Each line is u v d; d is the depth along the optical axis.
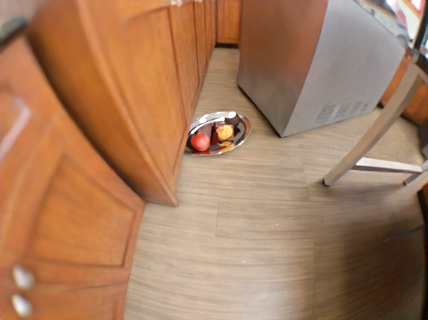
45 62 0.145
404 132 0.967
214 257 0.556
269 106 0.875
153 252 0.566
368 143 0.402
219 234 0.609
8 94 0.088
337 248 0.517
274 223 0.621
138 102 0.293
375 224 0.535
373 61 0.506
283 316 0.389
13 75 0.084
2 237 0.074
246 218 0.642
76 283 0.199
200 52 0.845
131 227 0.473
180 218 0.650
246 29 0.777
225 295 0.467
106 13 0.138
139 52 0.266
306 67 0.511
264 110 0.941
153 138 0.388
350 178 0.713
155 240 0.595
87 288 0.226
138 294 0.459
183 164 0.804
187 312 0.427
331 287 0.419
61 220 0.206
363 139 0.430
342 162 0.562
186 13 0.488
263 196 0.694
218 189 0.723
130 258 0.445
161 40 0.348
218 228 0.623
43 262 0.138
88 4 0.102
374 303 0.284
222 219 0.644
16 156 0.116
